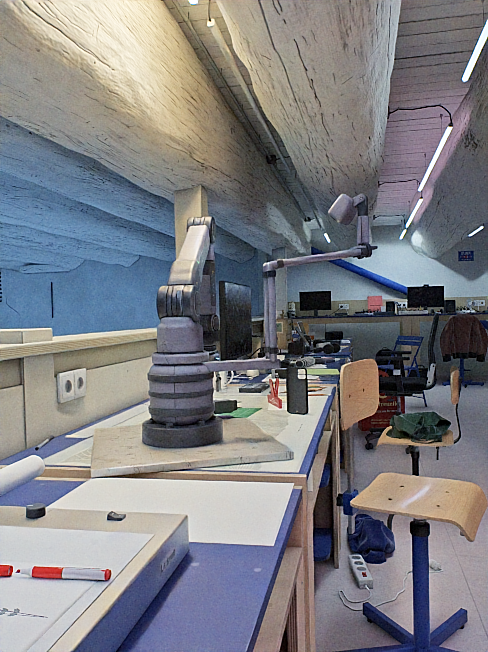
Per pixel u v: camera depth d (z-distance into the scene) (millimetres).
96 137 2154
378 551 2456
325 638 1885
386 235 9171
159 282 9951
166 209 5317
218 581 705
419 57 3045
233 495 1034
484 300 8697
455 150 4209
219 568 741
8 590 578
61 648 477
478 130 3585
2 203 4623
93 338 1787
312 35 1550
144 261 9993
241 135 3802
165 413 1353
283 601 857
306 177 3457
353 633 1910
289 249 6734
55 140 2185
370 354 9282
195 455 1260
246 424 1594
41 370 1525
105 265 10139
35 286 10422
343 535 2742
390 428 3065
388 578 2293
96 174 3907
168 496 1038
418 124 4159
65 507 993
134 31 2043
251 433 1474
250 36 1654
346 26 1549
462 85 3449
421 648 1730
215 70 3050
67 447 1451
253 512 944
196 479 1186
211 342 1721
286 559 1002
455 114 3891
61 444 1487
